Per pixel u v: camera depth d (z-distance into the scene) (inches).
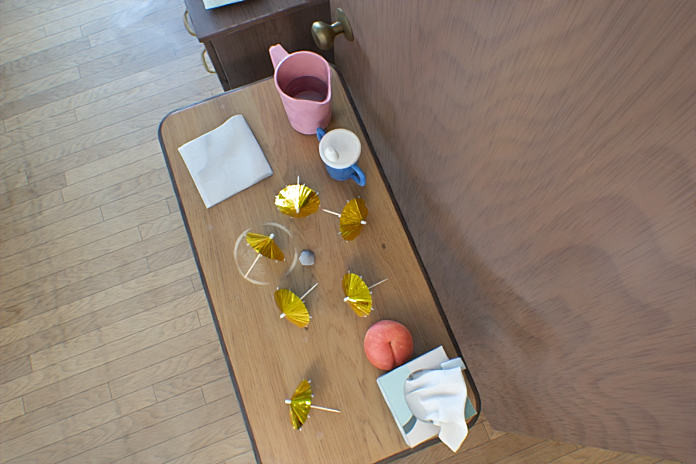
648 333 24.80
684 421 25.57
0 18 88.80
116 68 85.53
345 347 41.71
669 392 25.57
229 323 42.42
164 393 71.45
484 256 40.25
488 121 29.20
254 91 48.13
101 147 81.70
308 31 55.15
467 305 51.23
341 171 43.22
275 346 41.85
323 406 40.53
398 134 45.09
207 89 84.07
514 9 22.22
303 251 43.50
